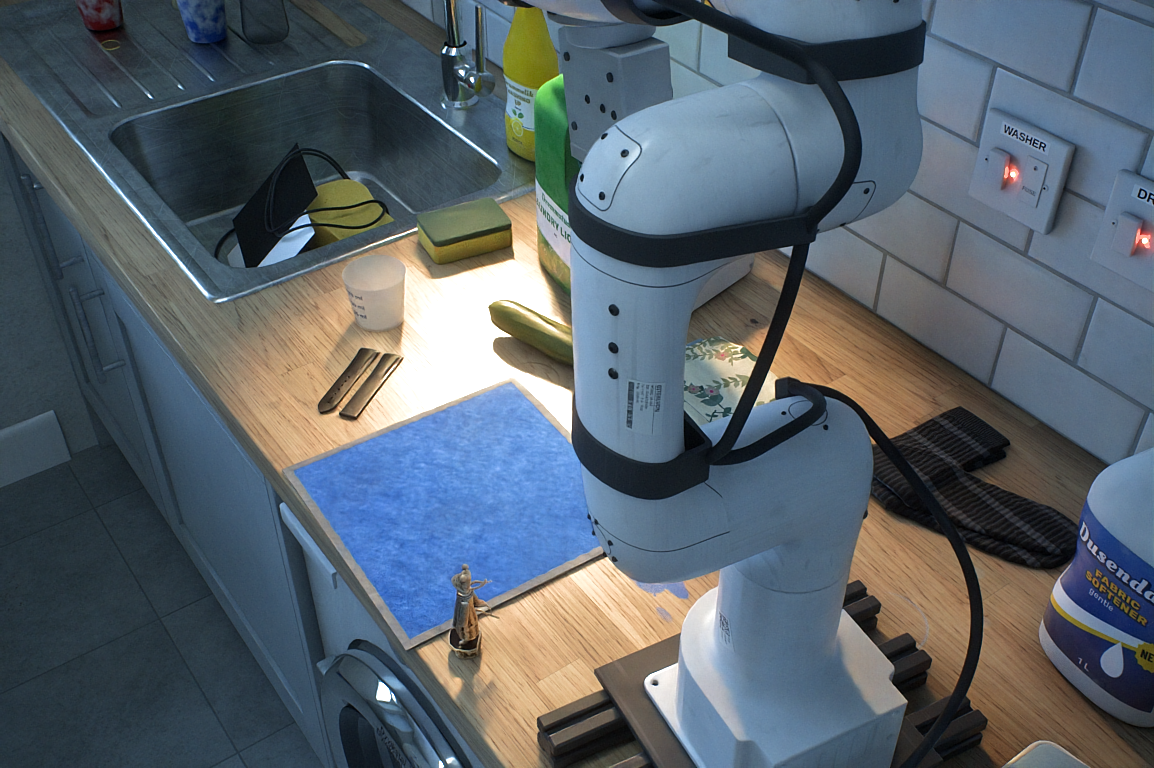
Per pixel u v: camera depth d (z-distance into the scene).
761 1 0.562
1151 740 0.914
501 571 1.035
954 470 1.109
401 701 1.235
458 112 1.660
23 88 1.715
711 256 0.557
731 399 1.195
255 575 1.687
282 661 1.769
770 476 0.679
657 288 0.559
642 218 0.546
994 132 1.080
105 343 1.934
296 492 1.111
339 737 1.462
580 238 0.572
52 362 2.357
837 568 0.742
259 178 1.799
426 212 1.412
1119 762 0.900
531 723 0.923
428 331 1.293
